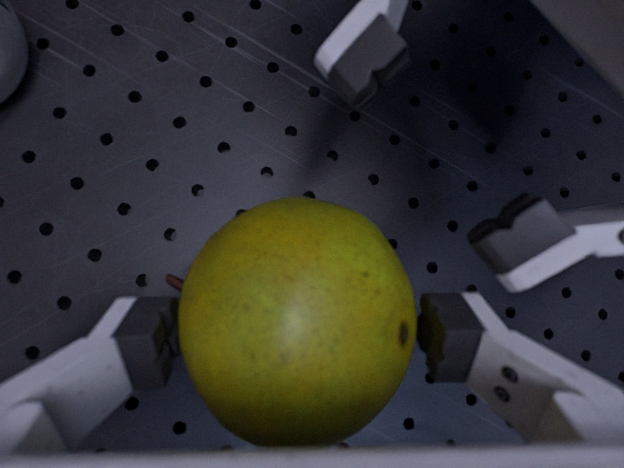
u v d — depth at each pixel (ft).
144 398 0.509
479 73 0.620
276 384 0.219
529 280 0.243
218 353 0.228
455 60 0.617
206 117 0.554
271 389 0.220
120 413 0.503
